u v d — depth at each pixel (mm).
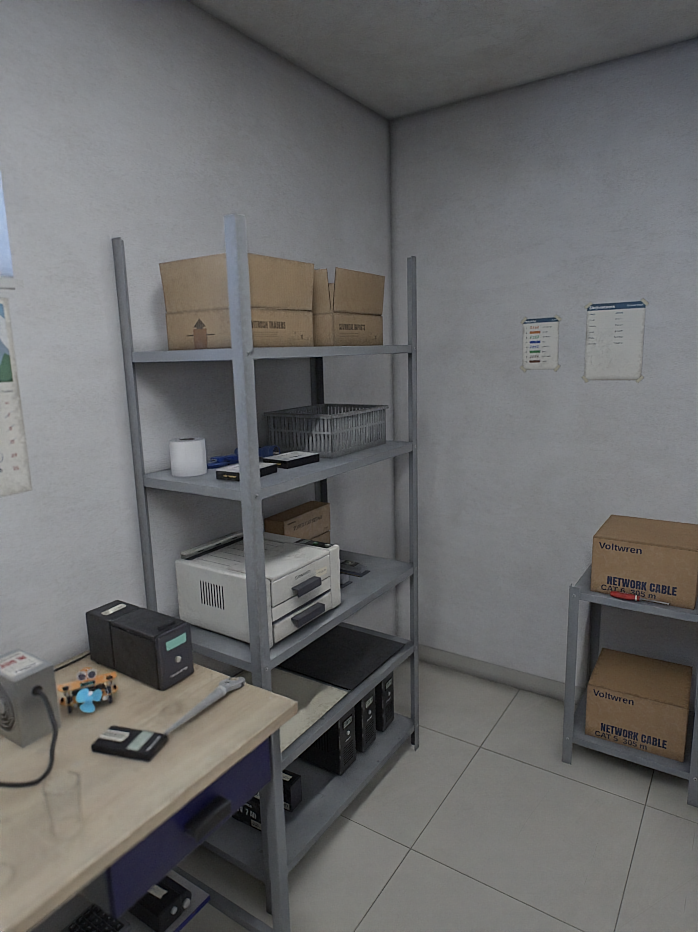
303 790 2073
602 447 2473
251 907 1775
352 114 2500
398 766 2357
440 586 3009
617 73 2221
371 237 2695
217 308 1576
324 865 1913
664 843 1958
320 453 1962
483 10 1869
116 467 1702
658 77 2155
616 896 1776
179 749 1237
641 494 2422
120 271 1633
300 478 1669
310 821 1935
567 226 2404
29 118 1428
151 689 1463
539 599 2734
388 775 2308
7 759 1222
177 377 1856
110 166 1611
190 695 1433
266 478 1662
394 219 2809
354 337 2001
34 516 1517
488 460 2756
